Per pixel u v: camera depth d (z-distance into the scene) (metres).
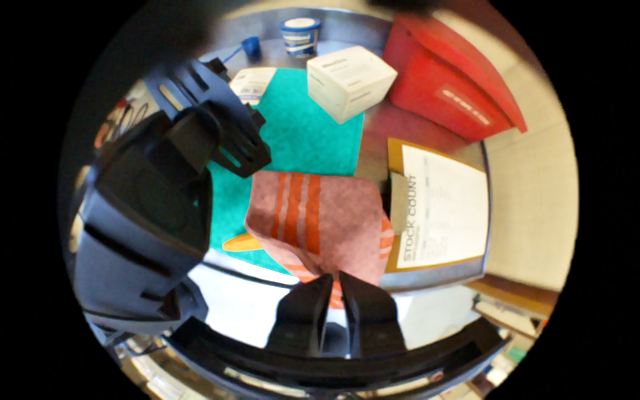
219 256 0.200
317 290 0.075
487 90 0.082
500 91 0.065
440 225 0.209
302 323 0.052
